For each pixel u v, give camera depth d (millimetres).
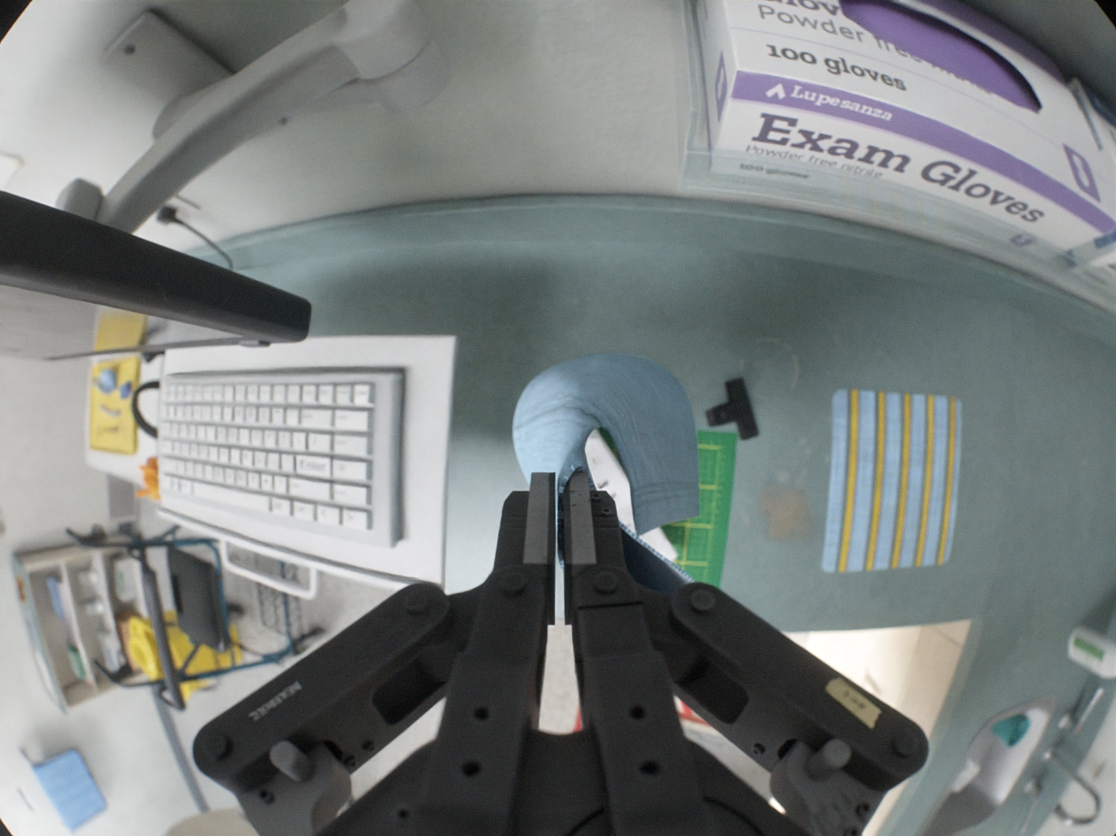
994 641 460
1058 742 393
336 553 366
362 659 67
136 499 1820
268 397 351
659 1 185
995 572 466
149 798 1380
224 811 1111
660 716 55
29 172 186
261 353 379
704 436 540
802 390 523
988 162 108
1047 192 102
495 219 508
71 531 790
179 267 106
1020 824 363
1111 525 402
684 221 472
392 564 357
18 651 832
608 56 245
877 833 507
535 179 440
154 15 112
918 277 476
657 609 84
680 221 473
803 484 523
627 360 298
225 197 419
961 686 473
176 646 1292
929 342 490
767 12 111
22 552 1019
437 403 349
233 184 392
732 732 72
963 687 469
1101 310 333
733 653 69
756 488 533
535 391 309
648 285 552
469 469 588
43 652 924
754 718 66
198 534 1715
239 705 54
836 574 515
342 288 619
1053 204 106
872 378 507
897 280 497
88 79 131
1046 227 125
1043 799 341
